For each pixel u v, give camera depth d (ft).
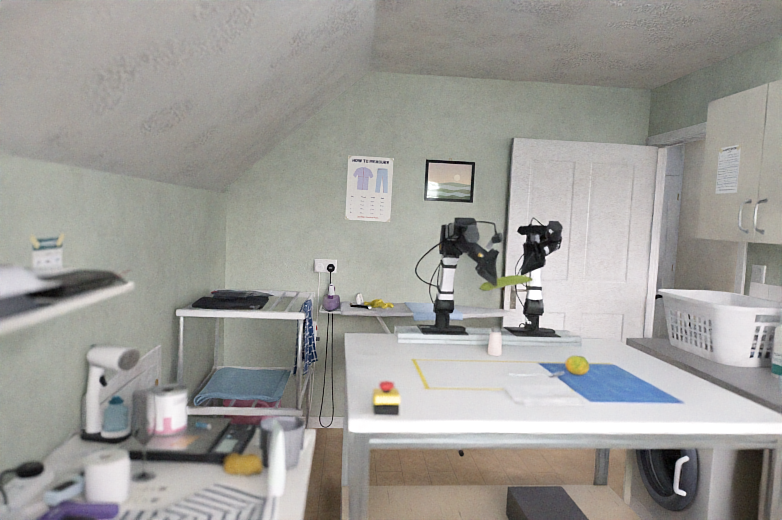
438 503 8.005
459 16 8.696
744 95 8.216
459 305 12.412
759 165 7.860
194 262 9.838
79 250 5.638
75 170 5.496
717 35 9.028
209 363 11.194
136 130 6.097
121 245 6.669
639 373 6.818
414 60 11.231
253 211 12.267
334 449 11.585
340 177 12.355
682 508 7.853
